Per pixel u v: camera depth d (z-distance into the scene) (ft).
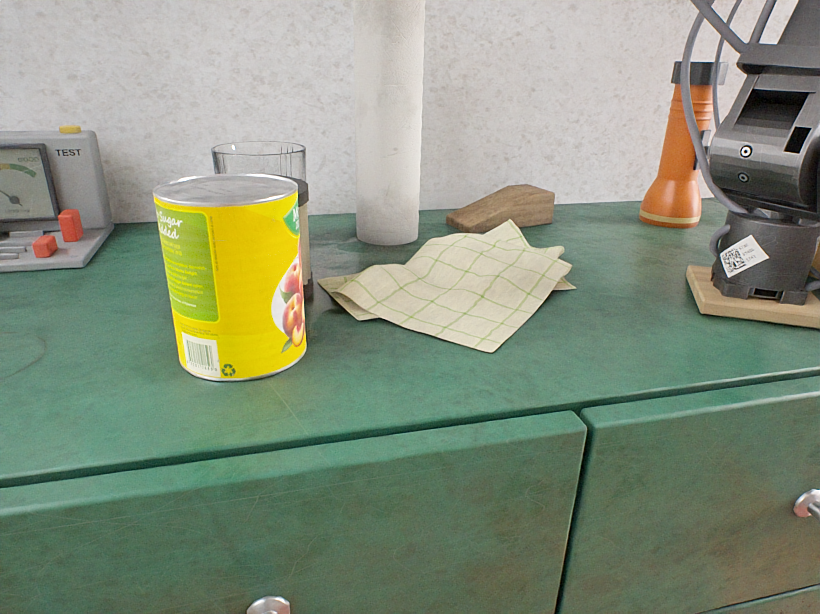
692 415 1.012
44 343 1.171
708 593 1.251
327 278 1.527
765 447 1.098
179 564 0.862
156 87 1.860
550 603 1.126
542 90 2.182
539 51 2.120
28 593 0.816
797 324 1.310
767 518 1.193
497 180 2.283
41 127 1.825
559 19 2.092
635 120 2.328
